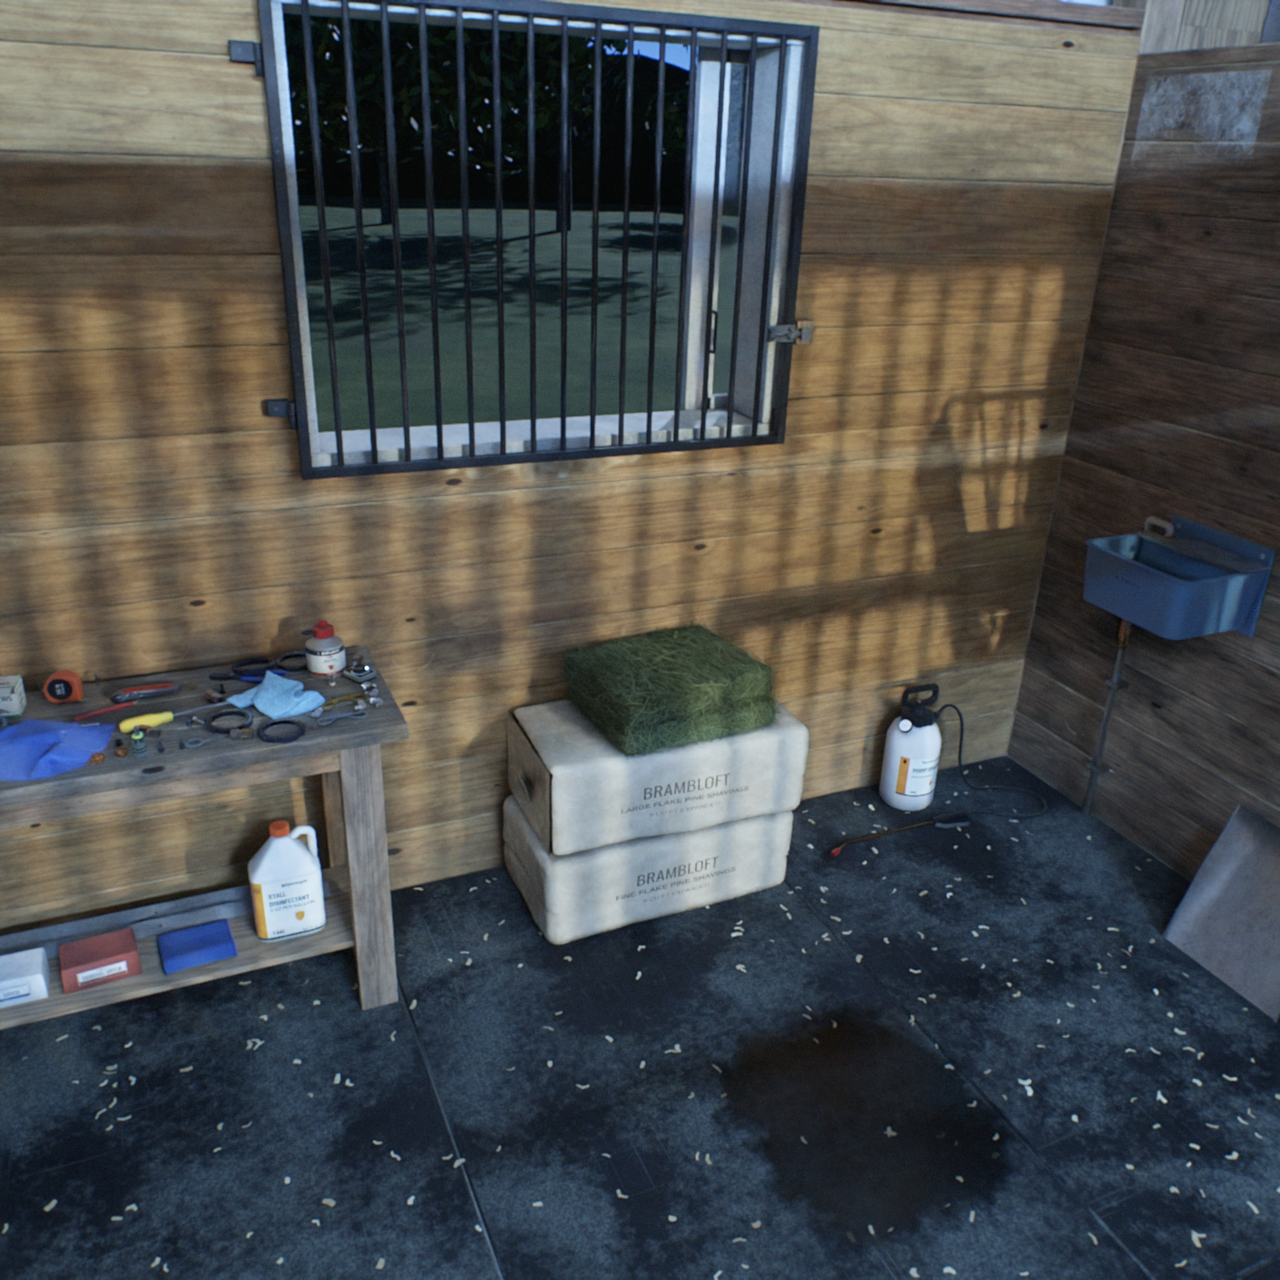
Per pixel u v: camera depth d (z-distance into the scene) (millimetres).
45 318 2308
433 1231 2187
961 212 3102
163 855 2871
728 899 3177
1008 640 3832
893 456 3333
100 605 2574
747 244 3041
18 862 2724
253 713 2477
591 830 2869
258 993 2780
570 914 2938
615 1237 2189
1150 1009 2837
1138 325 3267
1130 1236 2230
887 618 3568
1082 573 3598
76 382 2376
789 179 2852
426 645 2945
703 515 3139
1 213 2208
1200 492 3152
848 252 3007
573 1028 2706
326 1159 2334
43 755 2230
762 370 3060
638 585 3141
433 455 2750
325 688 2602
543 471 2890
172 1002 2741
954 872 3357
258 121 2327
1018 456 3530
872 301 3096
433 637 2951
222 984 2805
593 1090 2530
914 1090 2561
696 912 3137
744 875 3157
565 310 2707
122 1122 2403
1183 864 3388
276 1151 2348
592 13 2467
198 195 2335
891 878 3318
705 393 2948
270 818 2954
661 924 3083
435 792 3131
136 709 2475
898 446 3324
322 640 2619
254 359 2502
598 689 2883
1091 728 3656
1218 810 3244
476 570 2922
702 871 3081
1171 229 3121
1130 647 3460
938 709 3823
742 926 3087
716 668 2956
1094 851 3486
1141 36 3125
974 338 3286
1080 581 3613
